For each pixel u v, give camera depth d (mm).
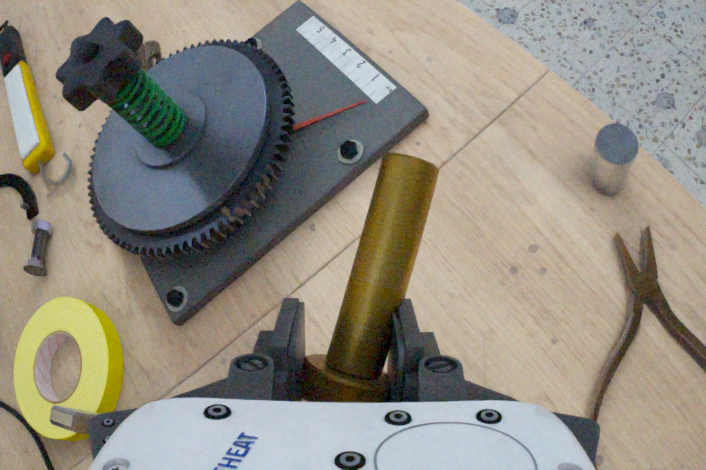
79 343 446
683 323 305
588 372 319
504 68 434
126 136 447
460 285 377
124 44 330
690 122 1202
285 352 150
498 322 356
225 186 386
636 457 283
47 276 522
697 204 331
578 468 83
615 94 1315
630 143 318
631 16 1385
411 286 389
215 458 89
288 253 435
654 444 281
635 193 354
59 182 551
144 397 426
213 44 469
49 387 460
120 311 470
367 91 456
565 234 363
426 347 164
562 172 381
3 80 729
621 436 293
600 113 387
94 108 602
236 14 577
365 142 437
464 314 367
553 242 364
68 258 521
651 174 354
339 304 403
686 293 312
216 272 437
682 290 314
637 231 343
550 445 90
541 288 355
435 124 435
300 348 170
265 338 172
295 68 495
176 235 397
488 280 371
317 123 461
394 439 95
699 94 1218
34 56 717
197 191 393
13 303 527
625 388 305
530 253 367
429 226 403
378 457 89
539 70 421
